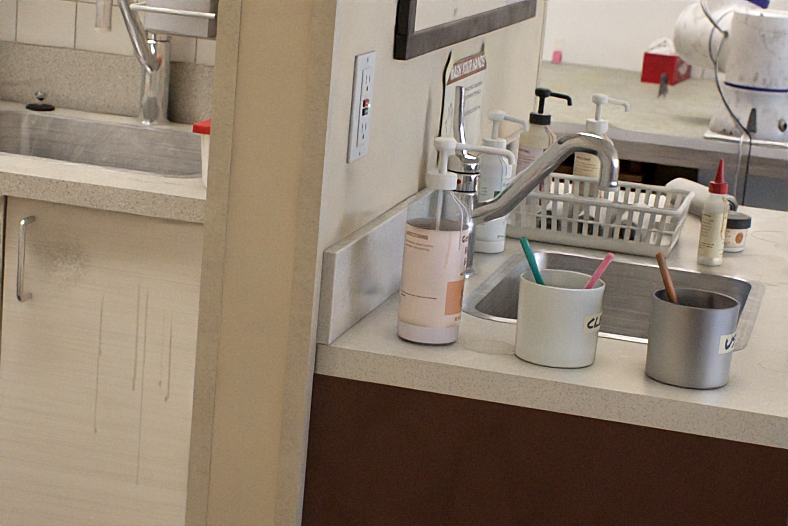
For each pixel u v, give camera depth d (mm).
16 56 3091
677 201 2647
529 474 1887
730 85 4188
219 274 1912
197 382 1942
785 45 4129
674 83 5174
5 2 3094
